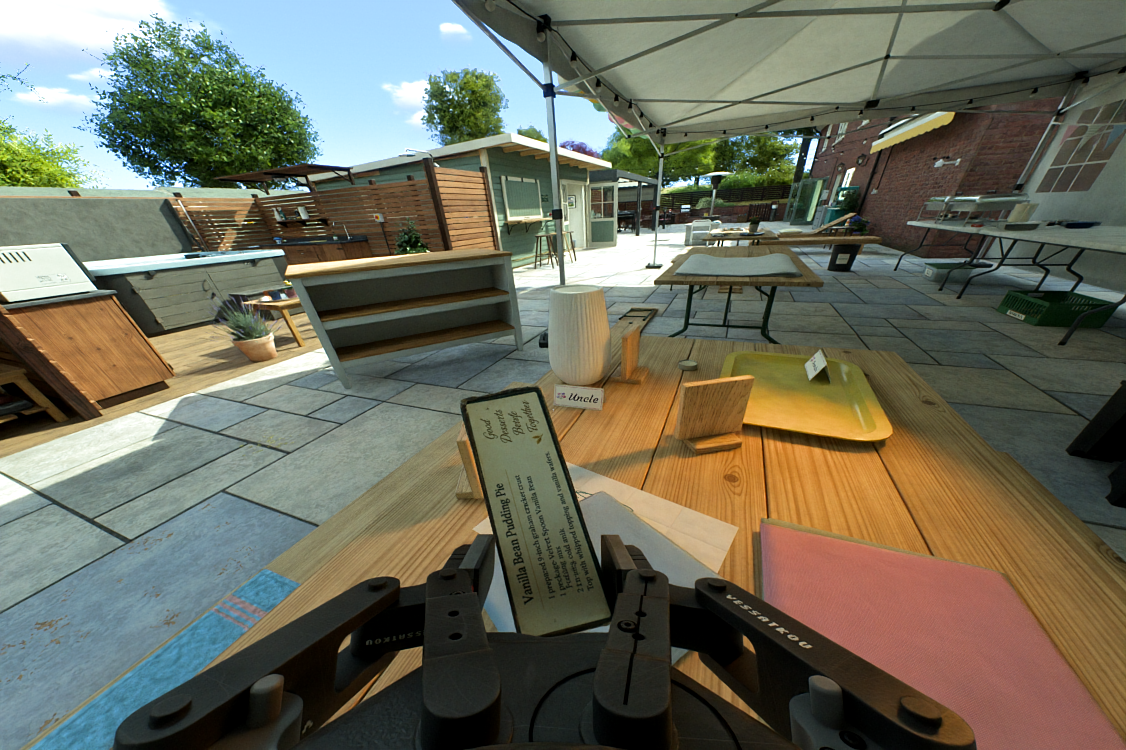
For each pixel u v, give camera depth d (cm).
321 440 180.8
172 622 99.7
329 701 8.5
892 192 758.3
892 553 36.9
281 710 7.1
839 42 355.2
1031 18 314.6
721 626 10.2
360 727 6.1
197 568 115.3
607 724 5.7
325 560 69.6
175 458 173.3
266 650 7.9
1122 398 126.2
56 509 144.5
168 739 5.9
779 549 37.9
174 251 547.3
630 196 1675.5
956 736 5.9
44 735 47.2
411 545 41.9
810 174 1774.9
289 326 315.4
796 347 91.8
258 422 201.5
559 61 248.0
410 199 552.2
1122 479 117.5
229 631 57.8
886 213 768.7
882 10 169.4
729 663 9.8
